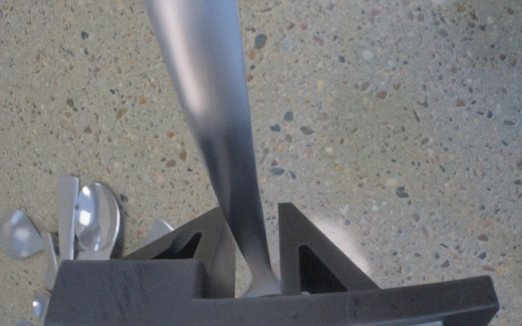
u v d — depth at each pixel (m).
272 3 0.251
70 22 0.298
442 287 0.073
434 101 0.236
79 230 0.322
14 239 0.350
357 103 0.250
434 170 0.245
